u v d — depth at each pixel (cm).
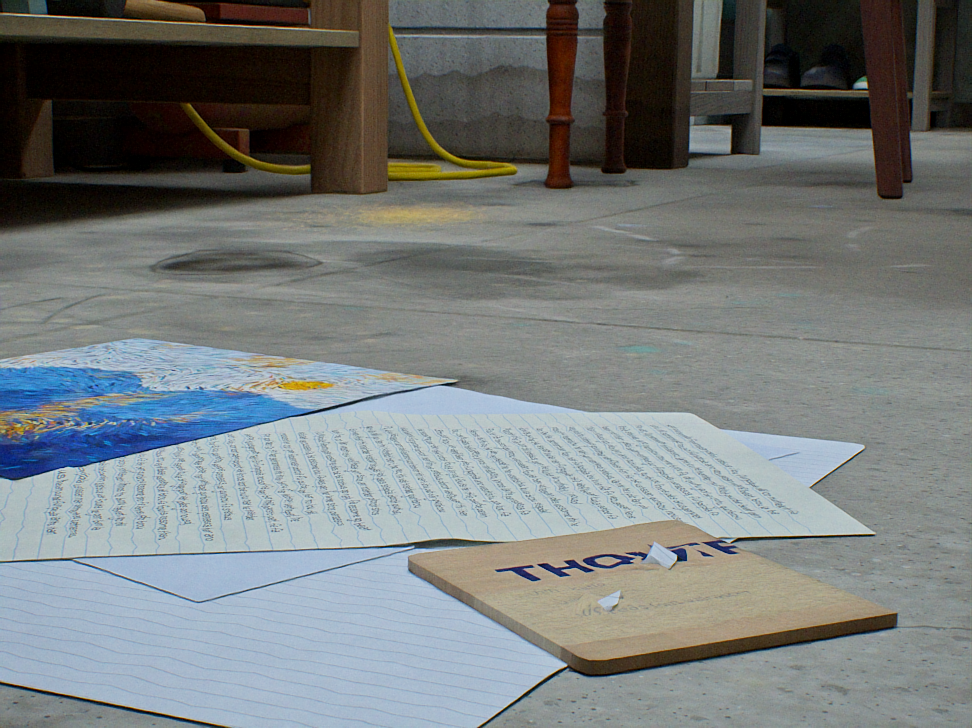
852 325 109.0
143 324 104.9
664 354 96.8
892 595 52.8
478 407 80.0
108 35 163.6
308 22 295.3
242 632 48.2
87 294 117.9
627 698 43.9
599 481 65.8
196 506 61.2
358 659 46.1
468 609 50.5
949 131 475.7
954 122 511.0
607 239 161.3
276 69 214.9
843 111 522.7
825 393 85.8
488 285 125.7
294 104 214.6
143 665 45.4
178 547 56.0
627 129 276.5
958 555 57.3
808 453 71.8
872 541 58.9
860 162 305.5
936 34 509.4
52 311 109.7
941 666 46.6
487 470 67.3
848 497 64.9
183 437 72.1
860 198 218.5
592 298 119.8
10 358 91.4
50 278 125.9
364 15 208.1
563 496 63.5
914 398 84.8
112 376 86.7
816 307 117.0
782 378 89.8
